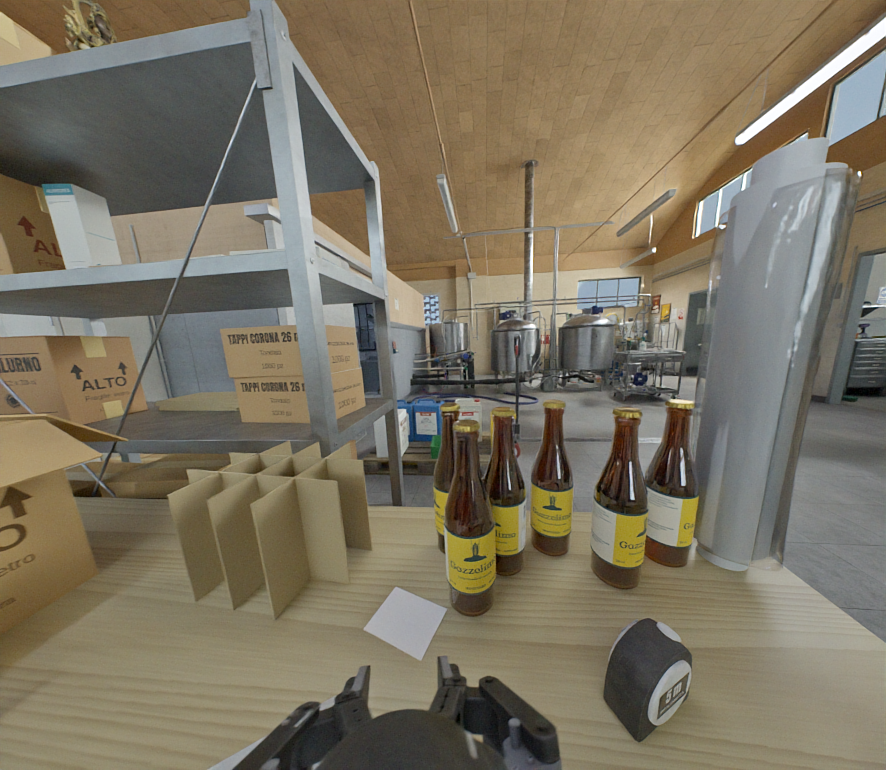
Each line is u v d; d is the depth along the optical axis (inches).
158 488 29.04
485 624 12.35
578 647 11.28
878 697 9.40
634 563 13.30
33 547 13.79
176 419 31.14
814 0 137.31
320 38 146.34
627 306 352.97
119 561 17.03
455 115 193.04
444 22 141.24
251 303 33.77
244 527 14.01
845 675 10.03
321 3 131.77
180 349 100.28
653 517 14.96
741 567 14.50
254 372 26.93
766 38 152.92
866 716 8.96
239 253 26.58
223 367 99.75
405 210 284.73
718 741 8.54
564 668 10.59
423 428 113.85
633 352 185.62
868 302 179.00
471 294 358.27
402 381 219.95
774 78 173.83
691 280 274.78
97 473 34.18
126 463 37.01
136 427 28.42
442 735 3.29
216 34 17.44
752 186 11.81
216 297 29.12
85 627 12.97
